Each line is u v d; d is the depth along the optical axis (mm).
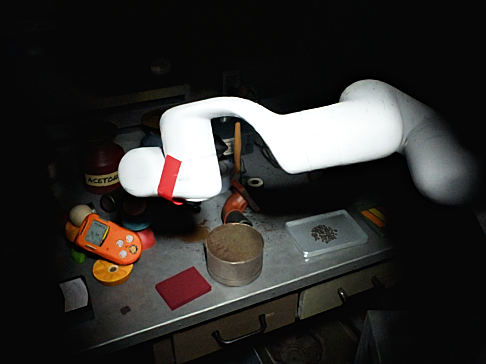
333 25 1536
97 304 919
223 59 1407
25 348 838
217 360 1592
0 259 834
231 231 997
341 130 604
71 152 1259
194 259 1022
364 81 672
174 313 905
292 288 990
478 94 1641
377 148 603
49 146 1123
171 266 1004
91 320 889
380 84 661
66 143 1239
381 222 1107
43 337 857
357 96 637
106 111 1248
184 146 665
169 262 1014
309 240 1070
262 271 996
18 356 825
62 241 1061
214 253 943
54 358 823
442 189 593
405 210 1163
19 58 1069
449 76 1888
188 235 1082
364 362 1097
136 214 1004
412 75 1802
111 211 1117
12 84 1091
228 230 999
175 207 1132
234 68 1426
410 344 978
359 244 1068
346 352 1549
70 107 1181
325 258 1030
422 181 612
